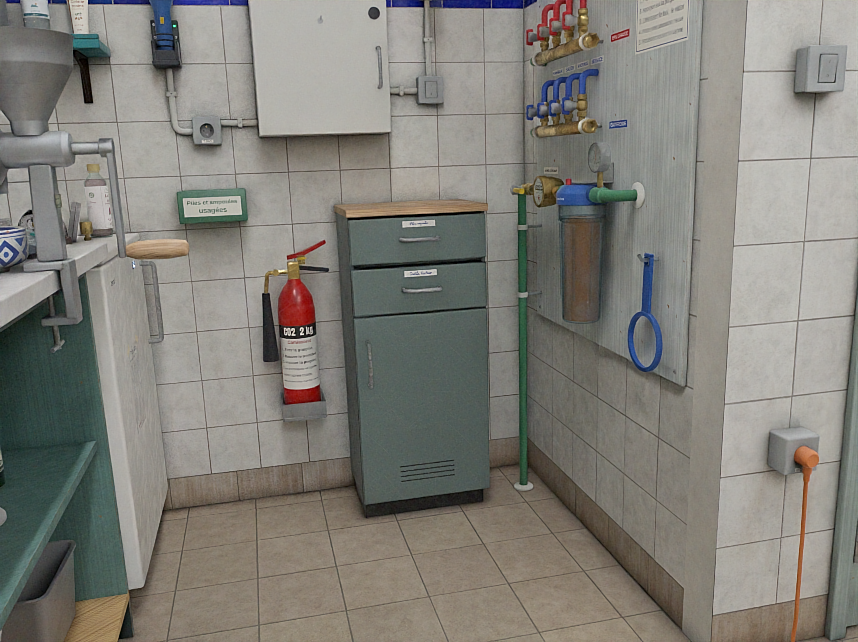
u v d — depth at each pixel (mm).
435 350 2065
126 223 2070
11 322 1022
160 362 2170
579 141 1880
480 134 2249
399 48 2143
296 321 2113
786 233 1352
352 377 2128
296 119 1994
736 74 1283
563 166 1987
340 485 2379
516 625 1650
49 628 1375
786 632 1550
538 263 2220
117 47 1976
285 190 2151
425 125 2205
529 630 1632
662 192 1522
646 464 1705
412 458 2116
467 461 2158
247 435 2275
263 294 2121
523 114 2268
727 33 1297
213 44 2028
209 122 2019
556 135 1907
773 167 1318
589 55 1787
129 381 1731
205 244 2131
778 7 1258
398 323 2024
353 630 1653
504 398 2448
